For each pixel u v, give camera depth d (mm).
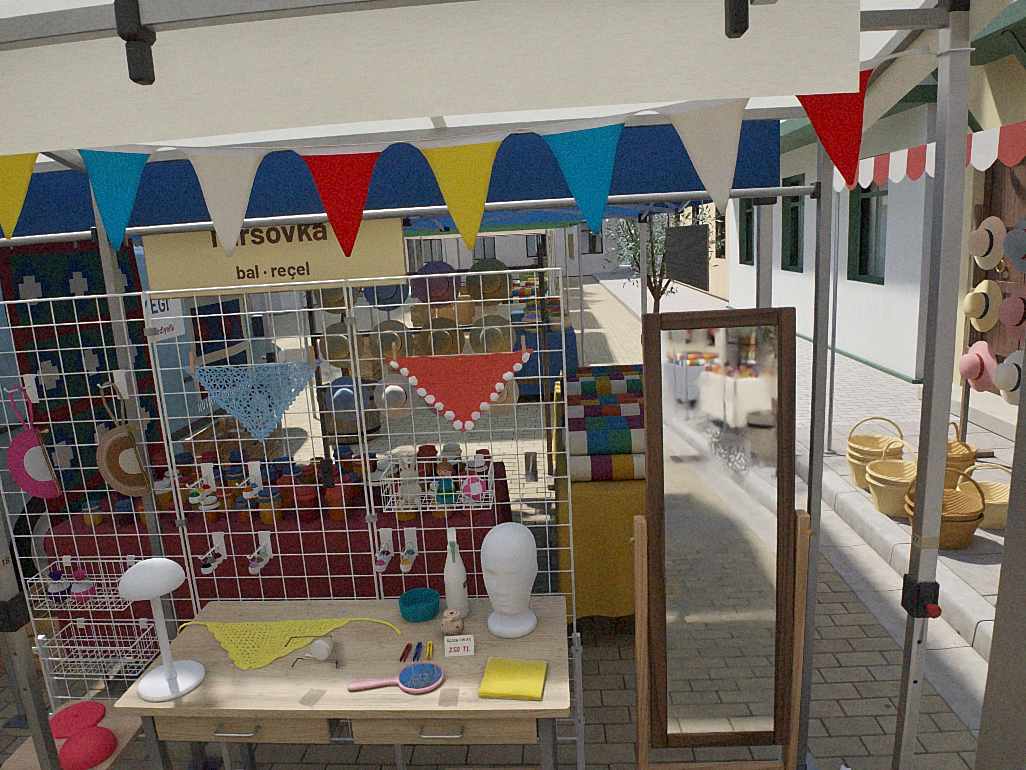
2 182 1357
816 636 2959
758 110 1808
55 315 2936
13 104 842
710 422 1719
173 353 4901
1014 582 341
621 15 784
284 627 1902
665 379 1712
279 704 1575
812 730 2397
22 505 3414
